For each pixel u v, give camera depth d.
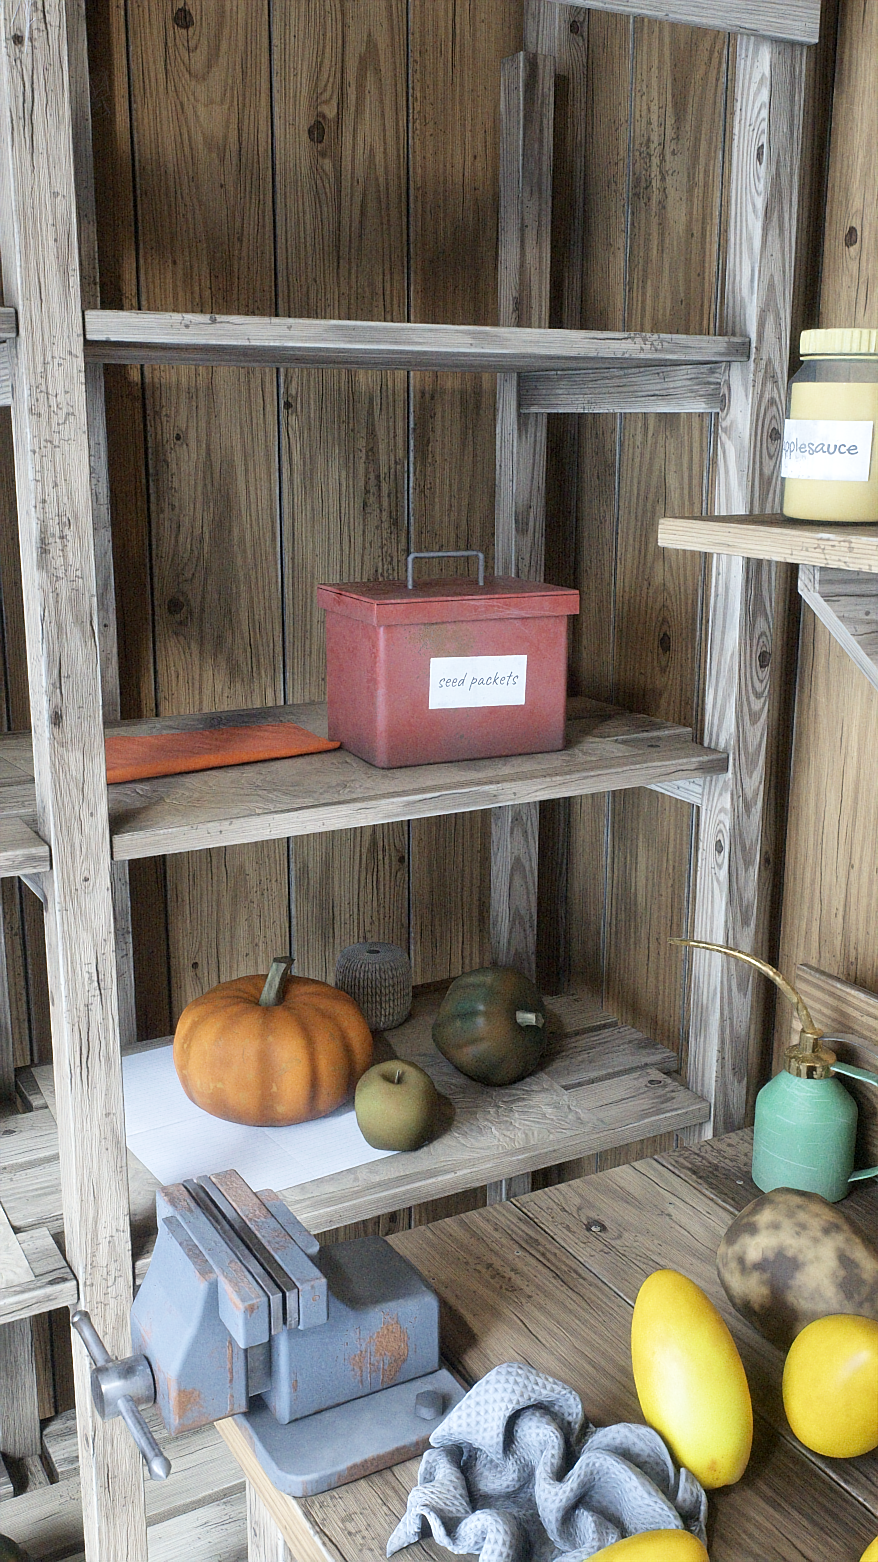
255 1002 1.248
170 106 1.307
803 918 1.306
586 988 1.629
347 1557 0.773
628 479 1.456
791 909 1.318
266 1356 0.854
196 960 1.499
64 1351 1.519
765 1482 0.829
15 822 0.989
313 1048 1.194
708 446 1.346
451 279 1.480
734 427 1.157
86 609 0.913
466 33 1.432
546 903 1.630
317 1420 0.857
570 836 1.622
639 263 1.402
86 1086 0.981
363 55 1.385
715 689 1.214
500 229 1.416
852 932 1.254
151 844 0.970
